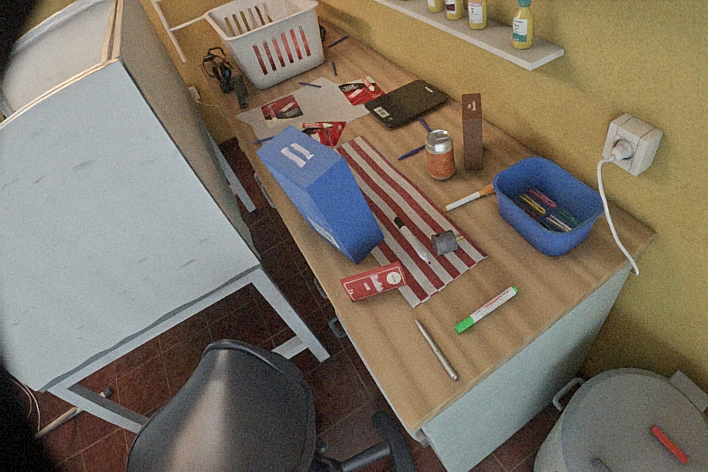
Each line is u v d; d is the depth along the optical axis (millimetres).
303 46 1375
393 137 1096
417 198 917
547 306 698
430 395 620
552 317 683
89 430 1491
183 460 626
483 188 896
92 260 793
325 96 1299
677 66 565
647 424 767
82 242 758
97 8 1332
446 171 923
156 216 823
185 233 892
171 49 2174
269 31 1266
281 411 715
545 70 813
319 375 1581
